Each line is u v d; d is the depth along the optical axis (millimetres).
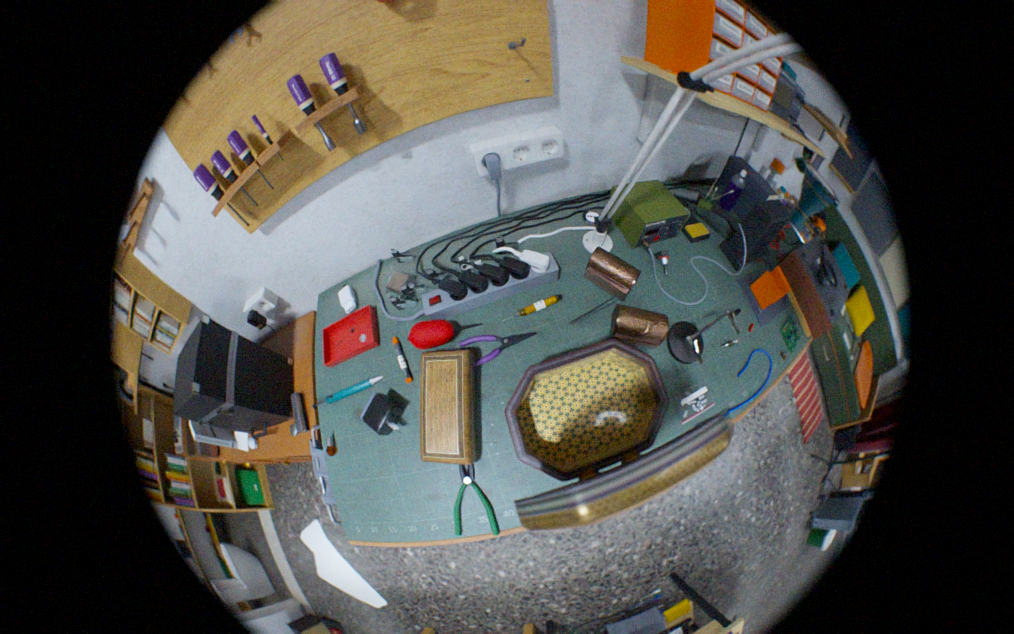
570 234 572
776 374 370
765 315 421
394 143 369
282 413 473
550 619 742
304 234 445
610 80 334
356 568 926
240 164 197
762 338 410
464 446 375
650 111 386
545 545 983
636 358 352
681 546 829
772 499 748
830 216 728
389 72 223
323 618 581
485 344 492
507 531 351
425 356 435
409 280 548
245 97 102
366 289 585
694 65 161
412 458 419
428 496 388
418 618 762
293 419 514
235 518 946
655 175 626
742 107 165
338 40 126
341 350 523
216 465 754
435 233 626
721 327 440
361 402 472
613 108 404
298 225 416
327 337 536
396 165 415
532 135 423
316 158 296
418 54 212
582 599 791
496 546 1004
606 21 196
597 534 972
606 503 140
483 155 430
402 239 601
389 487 398
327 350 519
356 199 442
